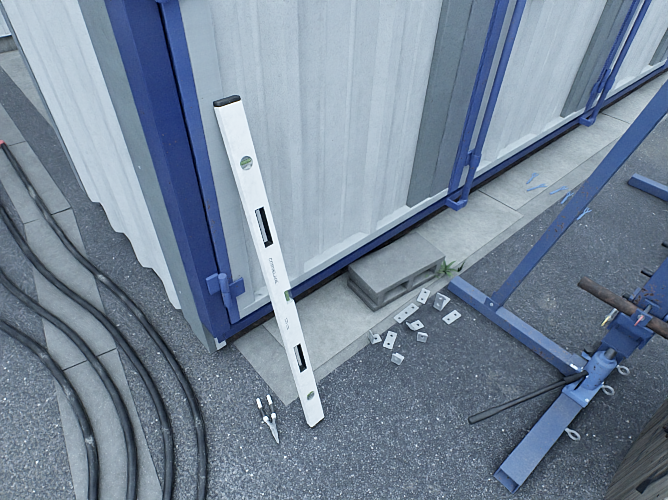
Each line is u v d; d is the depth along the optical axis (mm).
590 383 1649
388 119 1520
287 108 1202
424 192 2009
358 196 1731
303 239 1645
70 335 1892
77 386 1754
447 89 1680
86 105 1545
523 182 2852
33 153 2972
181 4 879
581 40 2311
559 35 2115
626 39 2564
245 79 1113
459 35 1547
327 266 1781
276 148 1309
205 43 954
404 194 1961
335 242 1801
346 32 1246
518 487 1463
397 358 1837
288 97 1180
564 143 3225
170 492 1460
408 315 2047
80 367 1816
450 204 2212
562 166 3000
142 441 1604
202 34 939
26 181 2688
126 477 1514
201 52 959
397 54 1371
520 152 2549
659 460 1148
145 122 1034
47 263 2238
